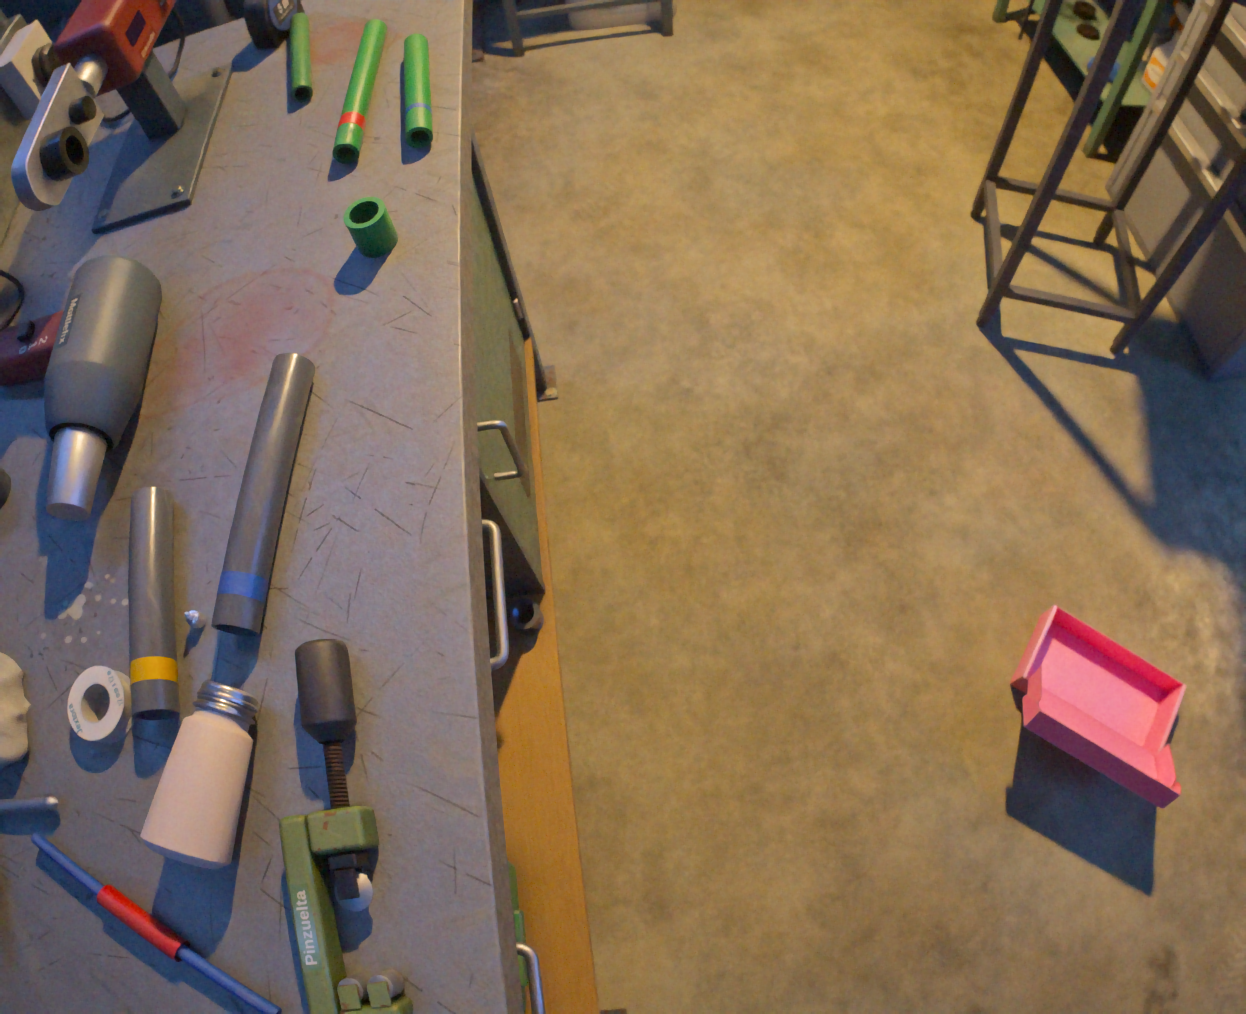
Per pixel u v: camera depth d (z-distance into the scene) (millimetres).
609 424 1526
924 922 1126
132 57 574
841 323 1582
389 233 587
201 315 593
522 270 1698
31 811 427
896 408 1495
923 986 1084
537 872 1035
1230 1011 977
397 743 447
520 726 1120
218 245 624
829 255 1656
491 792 447
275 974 394
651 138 1843
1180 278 1492
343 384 551
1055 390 1487
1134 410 1456
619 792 1254
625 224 1730
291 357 528
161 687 443
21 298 628
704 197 1748
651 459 1489
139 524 483
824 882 1169
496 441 958
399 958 396
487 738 462
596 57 2000
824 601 1356
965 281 1608
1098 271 1602
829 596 1359
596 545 1429
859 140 1800
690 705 1303
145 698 435
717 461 1478
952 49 1947
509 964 408
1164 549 1334
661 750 1277
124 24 555
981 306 1525
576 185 1793
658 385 1552
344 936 402
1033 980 1064
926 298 1595
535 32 2076
